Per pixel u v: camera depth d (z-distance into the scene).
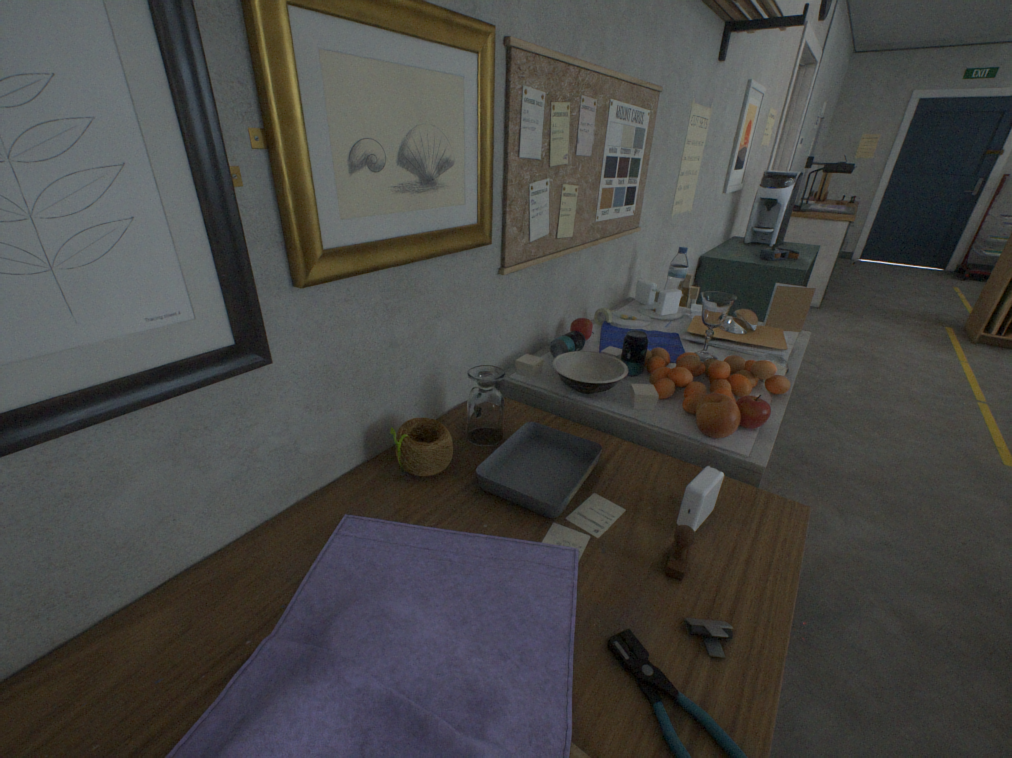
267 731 0.416
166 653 0.527
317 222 0.627
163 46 0.445
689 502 0.692
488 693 0.479
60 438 0.482
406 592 0.596
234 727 0.454
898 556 1.836
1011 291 3.781
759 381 1.138
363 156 0.660
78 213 0.433
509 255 1.029
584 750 0.452
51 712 0.471
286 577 0.623
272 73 0.528
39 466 0.474
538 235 1.098
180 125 0.475
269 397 0.663
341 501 0.757
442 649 0.521
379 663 0.492
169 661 0.519
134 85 0.439
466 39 0.748
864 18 4.972
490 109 0.836
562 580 0.626
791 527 0.729
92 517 0.526
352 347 0.760
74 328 0.455
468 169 0.840
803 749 1.233
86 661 0.517
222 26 0.494
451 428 0.960
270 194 0.584
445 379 0.988
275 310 0.633
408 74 0.682
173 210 0.492
